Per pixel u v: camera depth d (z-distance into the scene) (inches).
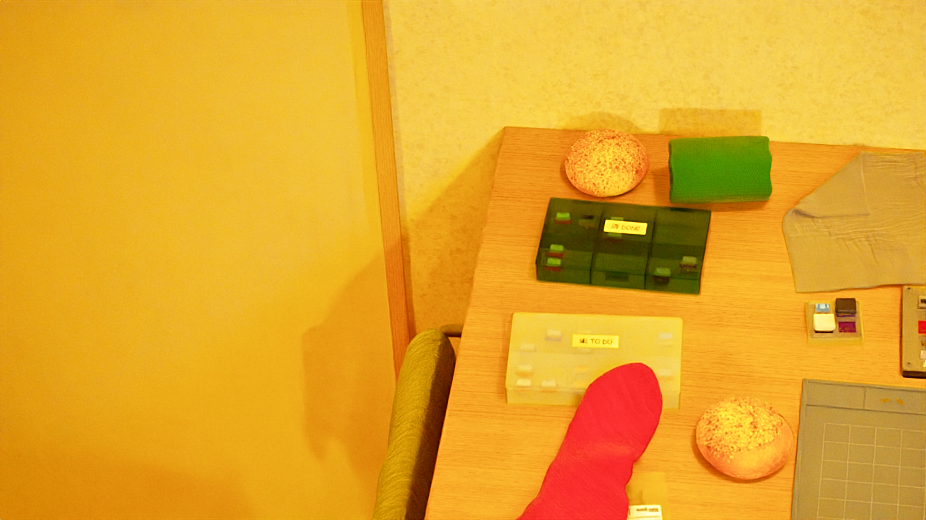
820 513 78.16
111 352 104.81
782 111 90.13
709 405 81.77
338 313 101.36
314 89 93.60
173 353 104.32
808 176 89.55
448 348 89.22
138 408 106.91
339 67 92.72
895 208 88.10
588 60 89.82
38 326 104.37
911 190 88.69
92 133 96.68
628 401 80.89
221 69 93.59
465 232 96.30
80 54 94.09
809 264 86.27
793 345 83.55
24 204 99.75
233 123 95.31
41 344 105.08
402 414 86.98
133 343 104.25
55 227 100.36
